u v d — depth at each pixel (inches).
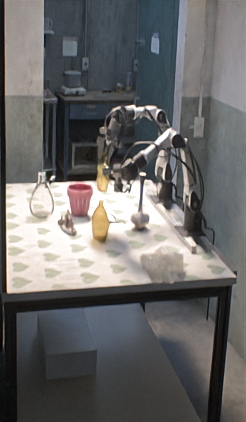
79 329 128.72
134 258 104.63
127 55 281.89
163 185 128.84
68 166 271.55
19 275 96.06
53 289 92.29
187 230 112.98
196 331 161.42
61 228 115.65
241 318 150.05
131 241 111.62
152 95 189.20
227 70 153.58
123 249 107.98
